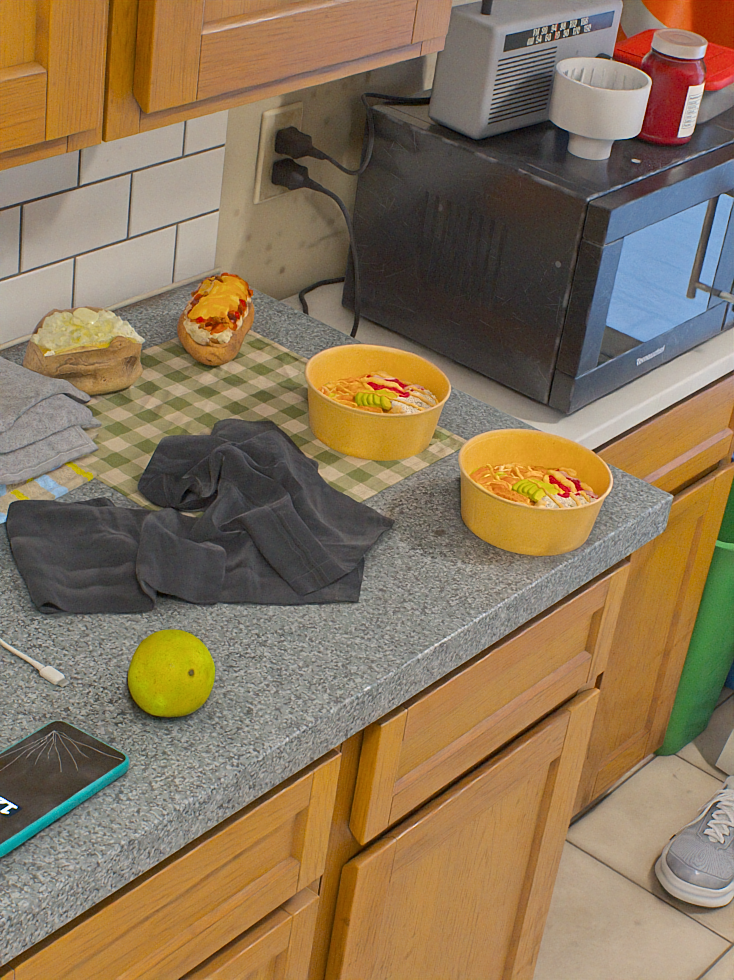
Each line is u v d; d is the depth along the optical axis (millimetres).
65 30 1457
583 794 2722
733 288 2413
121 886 1424
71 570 1679
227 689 1574
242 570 1701
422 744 1775
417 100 2266
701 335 2396
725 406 2545
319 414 1924
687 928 2756
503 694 1872
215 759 1496
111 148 2026
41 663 1571
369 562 1766
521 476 1882
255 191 2257
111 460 1857
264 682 1589
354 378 2011
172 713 1506
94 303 2108
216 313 2011
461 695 1780
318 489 1850
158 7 1525
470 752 1851
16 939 1343
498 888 2080
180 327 2037
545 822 2089
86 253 2067
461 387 2251
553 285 2147
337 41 1723
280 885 1654
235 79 1635
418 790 1794
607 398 2277
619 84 2207
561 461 1903
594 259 2100
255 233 2295
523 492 1849
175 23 1548
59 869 1370
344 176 2389
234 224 2256
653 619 2669
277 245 2340
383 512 1844
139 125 1597
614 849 2880
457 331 2258
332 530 1779
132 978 1524
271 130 2228
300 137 2227
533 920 2186
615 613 1991
